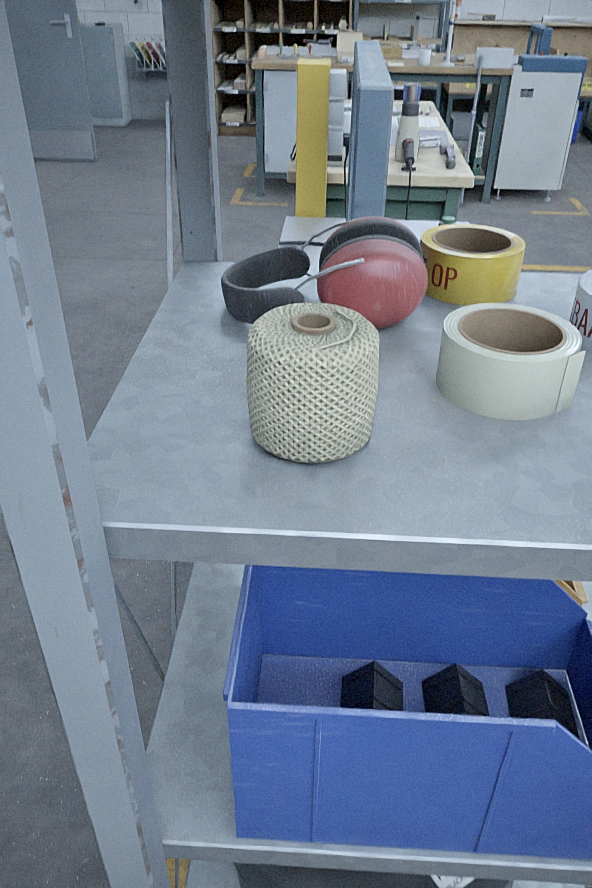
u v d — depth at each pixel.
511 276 0.703
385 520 0.439
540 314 0.575
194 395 0.559
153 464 0.483
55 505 0.372
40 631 0.429
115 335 3.425
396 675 0.797
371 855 0.643
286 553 0.438
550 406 0.536
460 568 0.437
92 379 3.073
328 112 2.263
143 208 5.108
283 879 0.826
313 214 2.421
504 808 0.598
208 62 0.699
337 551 0.435
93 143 6.096
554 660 0.799
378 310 0.624
